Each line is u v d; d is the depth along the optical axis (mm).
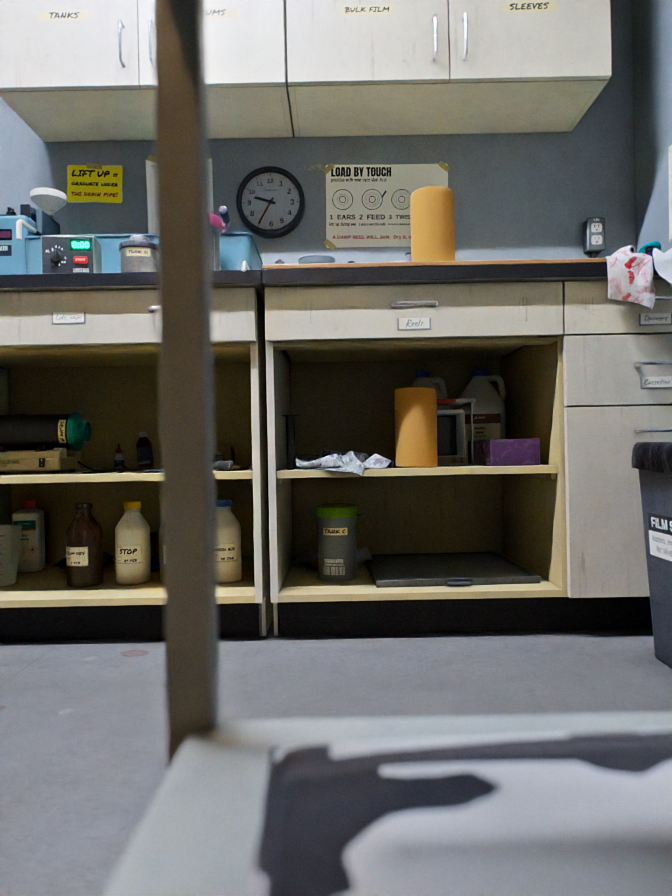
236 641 1606
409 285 1559
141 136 2109
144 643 1604
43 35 1818
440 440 1943
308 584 1701
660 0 1956
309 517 2126
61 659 1490
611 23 2137
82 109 1938
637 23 2103
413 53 1817
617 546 1559
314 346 1594
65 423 1761
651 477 1374
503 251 2137
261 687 1289
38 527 1965
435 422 1640
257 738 352
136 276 1538
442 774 295
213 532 380
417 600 1646
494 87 1862
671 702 1174
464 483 2125
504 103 1950
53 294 1560
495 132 2128
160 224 364
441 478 2125
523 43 1817
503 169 2137
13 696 1266
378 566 1860
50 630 1647
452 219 1589
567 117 2040
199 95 366
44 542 2014
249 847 255
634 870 224
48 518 2126
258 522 1582
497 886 218
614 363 1559
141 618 1647
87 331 1560
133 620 1647
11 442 1759
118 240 1718
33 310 1560
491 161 2137
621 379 1559
